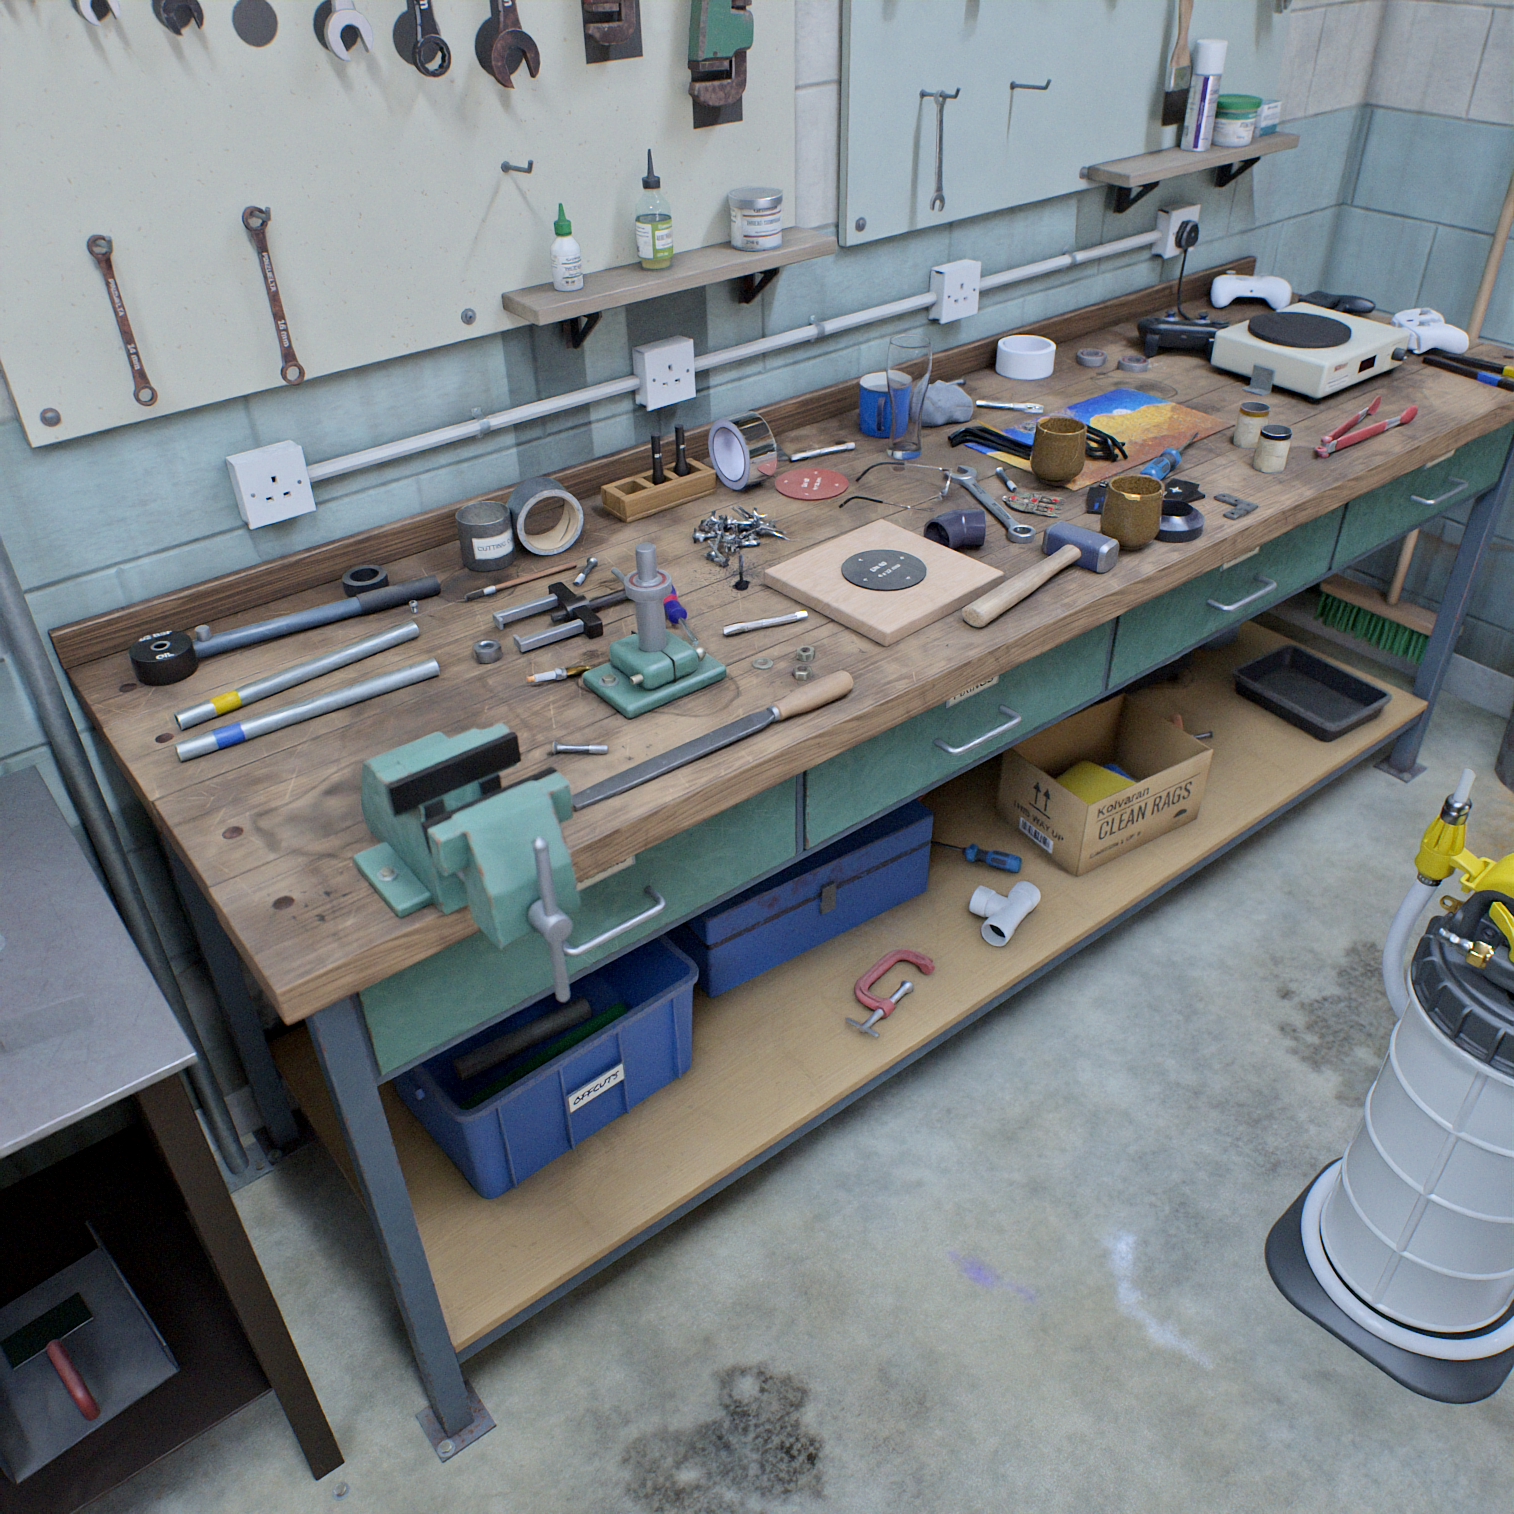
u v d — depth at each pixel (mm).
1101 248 2394
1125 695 2467
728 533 1825
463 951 1320
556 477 1888
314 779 1387
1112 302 2485
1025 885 2208
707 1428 1718
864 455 2044
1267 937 2434
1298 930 2447
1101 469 1976
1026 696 1751
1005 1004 2314
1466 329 2682
